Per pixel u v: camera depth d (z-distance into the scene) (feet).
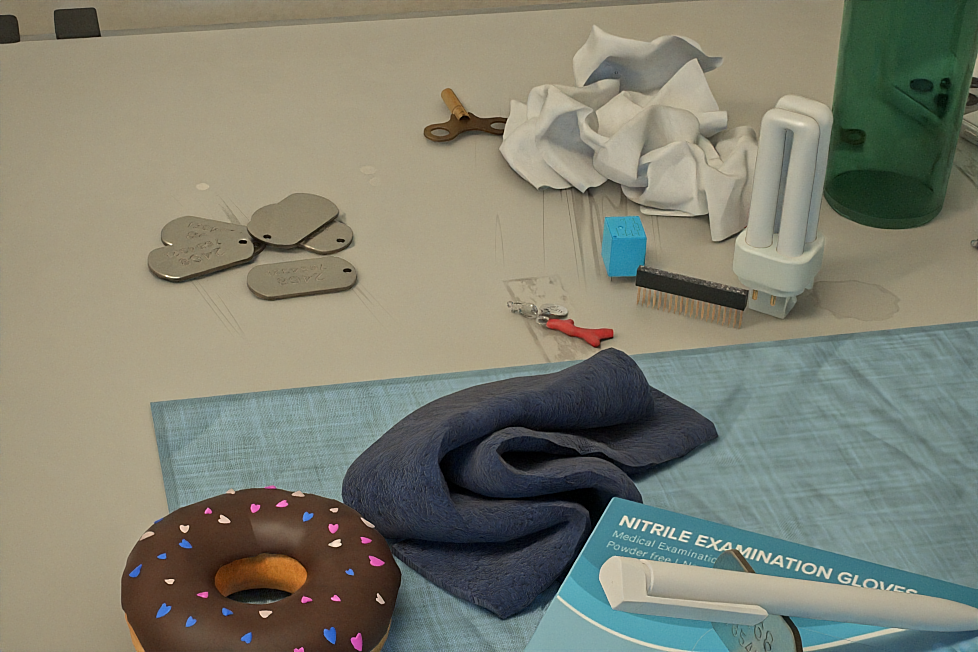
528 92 3.703
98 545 2.606
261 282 3.117
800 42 3.925
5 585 2.536
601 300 3.136
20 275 3.124
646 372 2.971
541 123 3.378
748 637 1.895
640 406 2.766
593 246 3.267
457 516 2.504
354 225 3.289
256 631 2.304
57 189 3.343
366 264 3.193
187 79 3.687
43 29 4.153
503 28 3.921
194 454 2.764
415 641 2.475
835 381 2.973
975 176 3.513
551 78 3.754
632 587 1.718
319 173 3.425
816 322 3.110
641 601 1.718
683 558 2.047
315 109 3.613
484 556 2.562
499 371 2.957
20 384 2.889
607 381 2.726
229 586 2.470
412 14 3.994
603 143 3.330
